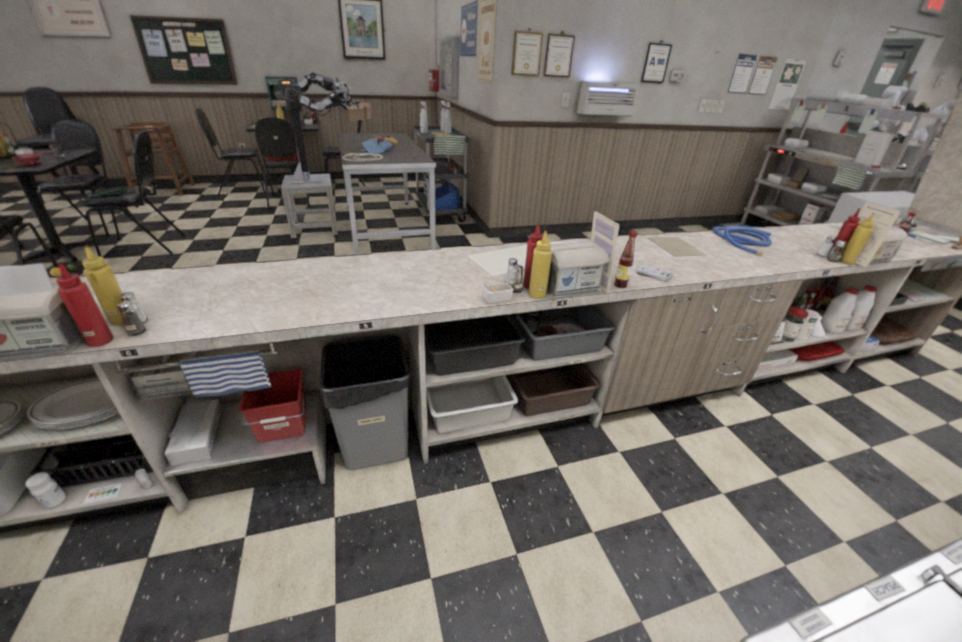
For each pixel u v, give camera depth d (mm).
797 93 4135
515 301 1412
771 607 1312
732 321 1802
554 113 3550
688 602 1318
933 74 4510
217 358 1214
